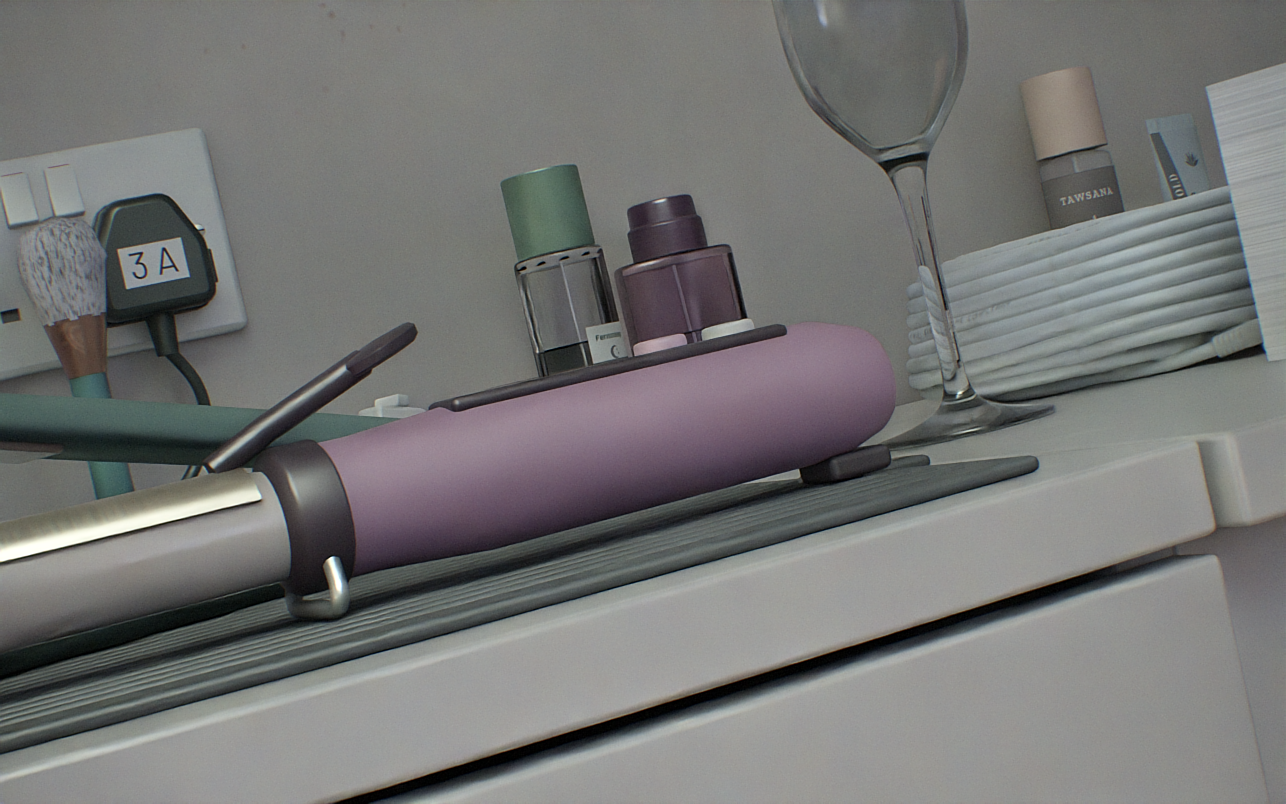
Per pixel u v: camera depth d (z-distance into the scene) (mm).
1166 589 473
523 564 505
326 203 920
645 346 517
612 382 504
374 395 923
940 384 815
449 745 404
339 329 918
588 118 973
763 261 1004
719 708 429
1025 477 483
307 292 913
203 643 487
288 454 470
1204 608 477
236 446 471
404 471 475
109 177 873
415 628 429
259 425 474
